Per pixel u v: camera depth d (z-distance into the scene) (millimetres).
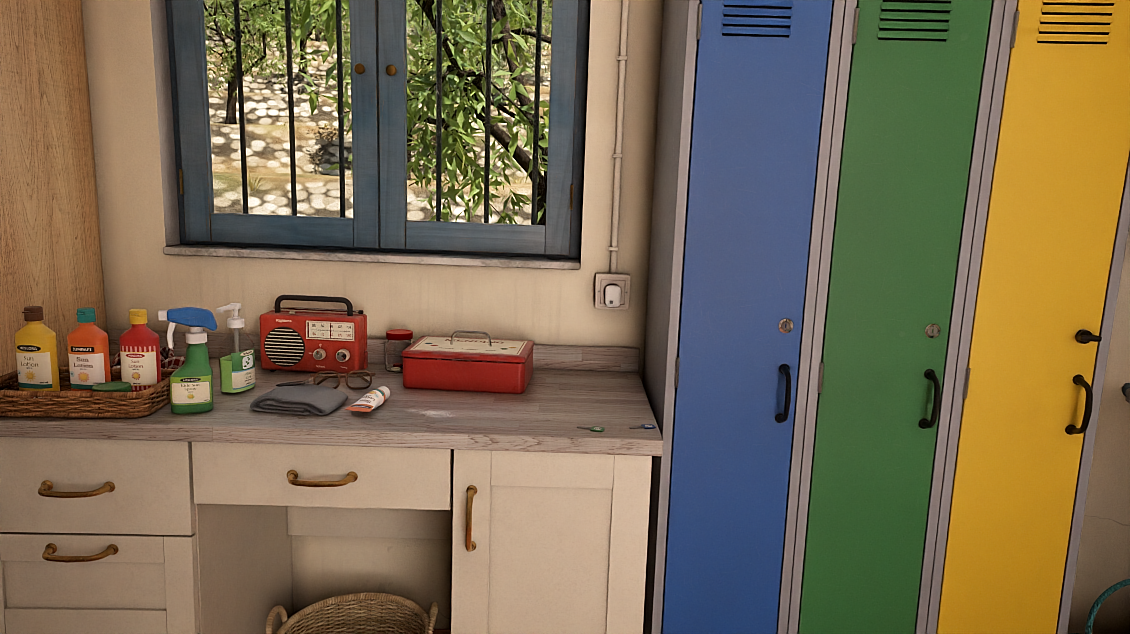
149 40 1856
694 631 1654
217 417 1502
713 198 1500
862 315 1539
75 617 1538
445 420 1529
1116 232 1515
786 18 1444
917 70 1460
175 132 1959
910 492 1601
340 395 1606
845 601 1642
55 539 1511
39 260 1716
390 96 1915
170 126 1945
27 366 1559
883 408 1571
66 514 1502
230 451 1482
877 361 1554
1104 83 1465
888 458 1589
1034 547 1621
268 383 1750
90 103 1880
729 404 1569
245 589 1774
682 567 1629
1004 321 1541
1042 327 1543
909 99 1469
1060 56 1457
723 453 1587
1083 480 1596
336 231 1971
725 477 1596
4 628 1541
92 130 1891
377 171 1946
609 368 1967
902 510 1608
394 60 1901
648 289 1935
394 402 1638
